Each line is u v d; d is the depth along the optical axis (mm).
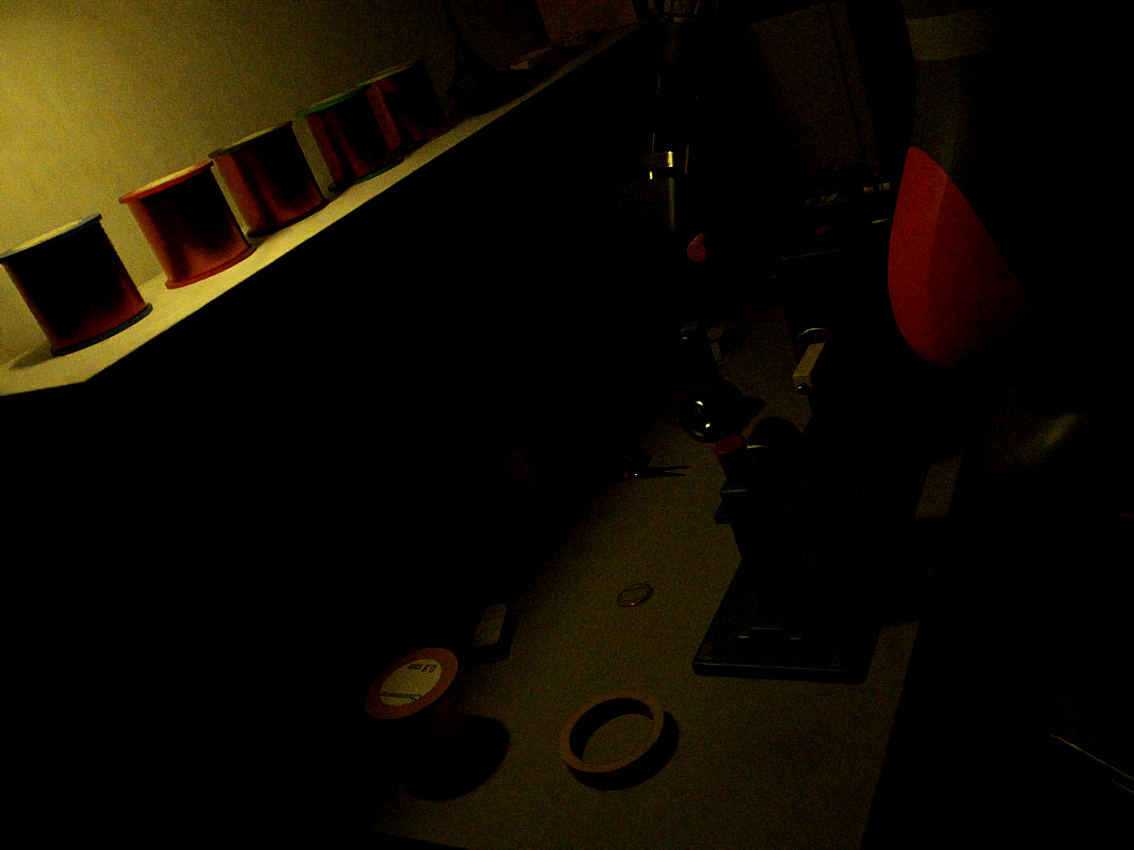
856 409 1162
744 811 788
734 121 2013
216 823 1098
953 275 844
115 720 1013
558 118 1774
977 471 2619
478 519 1360
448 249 1488
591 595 1114
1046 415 936
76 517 980
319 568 1233
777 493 1135
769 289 1591
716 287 1808
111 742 1044
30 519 943
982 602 1049
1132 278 830
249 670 1135
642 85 2053
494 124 1216
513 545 1267
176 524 1070
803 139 1973
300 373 1232
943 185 828
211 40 1160
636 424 1442
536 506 1287
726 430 1118
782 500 1119
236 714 1116
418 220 1438
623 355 1566
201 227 941
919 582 946
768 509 890
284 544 1191
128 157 1059
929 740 1932
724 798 806
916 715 1995
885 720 818
